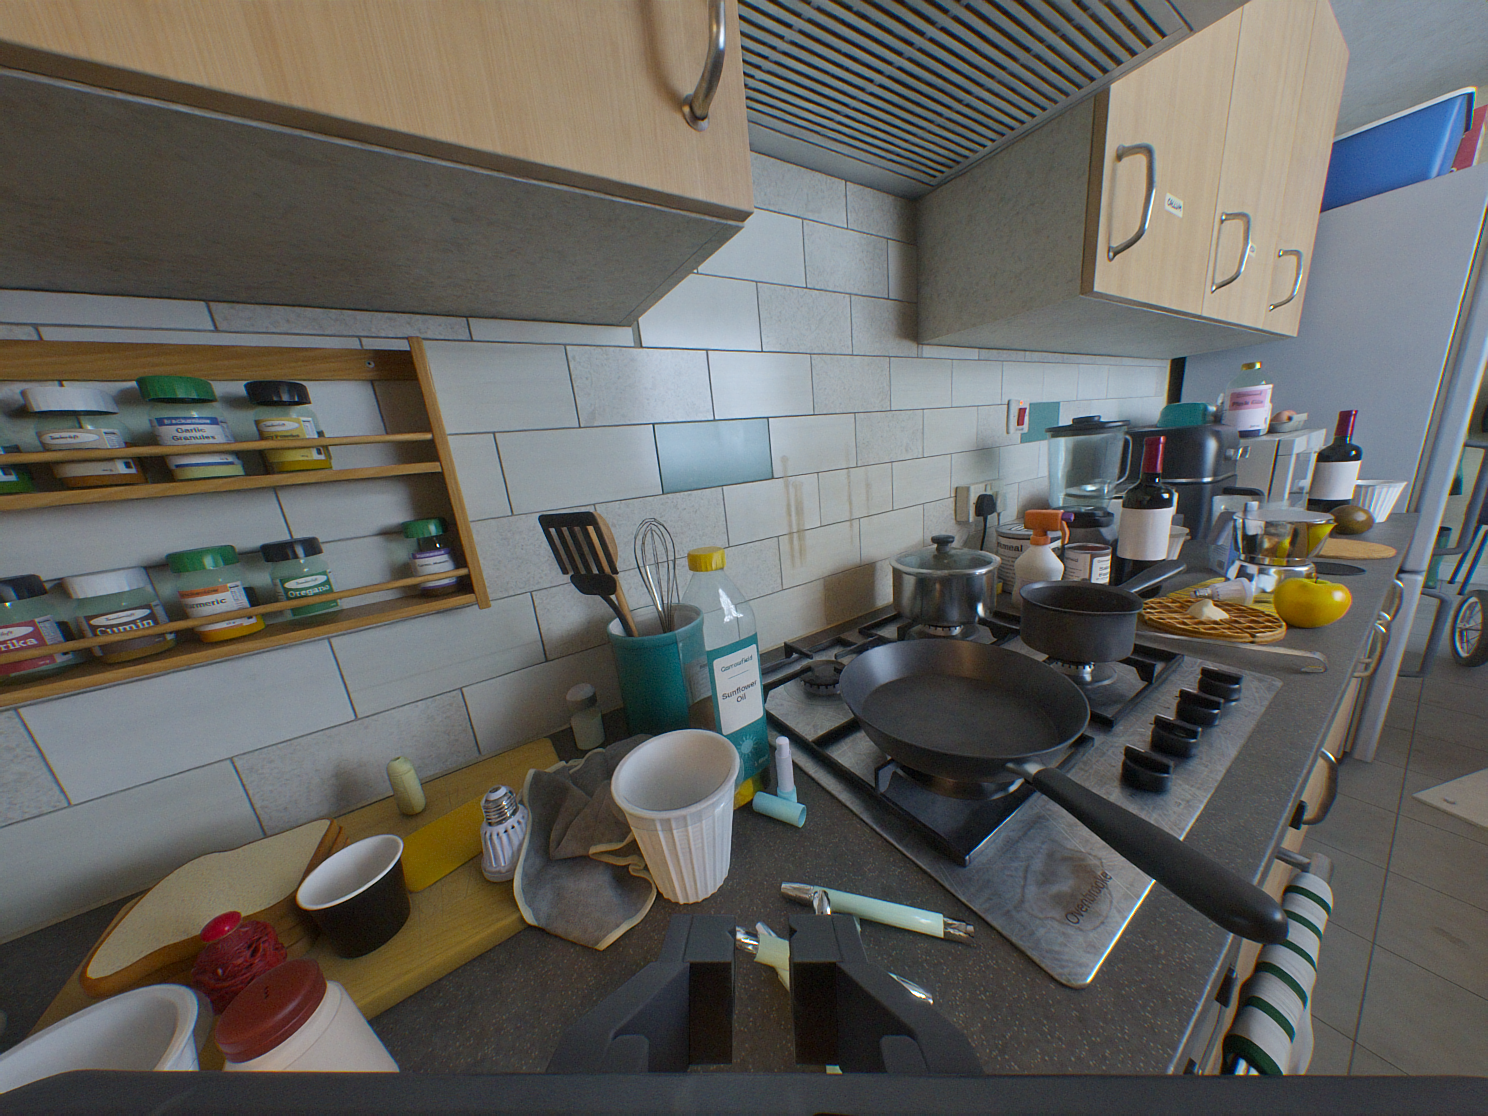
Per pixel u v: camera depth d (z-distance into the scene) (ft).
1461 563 9.311
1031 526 2.788
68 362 1.197
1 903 1.293
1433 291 4.006
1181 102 2.379
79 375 1.210
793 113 1.971
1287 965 1.442
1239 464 4.097
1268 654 2.133
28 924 1.326
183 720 1.433
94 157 0.761
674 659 1.787
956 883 1.184
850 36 1.608
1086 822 0.977
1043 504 4.287
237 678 1.485
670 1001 0.267
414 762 1.797
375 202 0.955
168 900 1.117
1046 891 1.141
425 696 1.783
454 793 1.649
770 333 2.378
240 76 0.677
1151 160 2.022
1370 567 3.055
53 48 0.590
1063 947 1.016
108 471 1.180
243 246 1.071
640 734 1.743
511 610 1.904
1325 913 1.597
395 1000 1.041
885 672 1.920
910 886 1.204
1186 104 2.414
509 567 1.875
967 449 3.489
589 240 1.205
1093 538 3.118
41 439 1.125
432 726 1.812
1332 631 2.283
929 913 1.089
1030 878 1.177
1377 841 4.241
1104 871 1.177
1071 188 2.167
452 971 1.107
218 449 1.246
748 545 2.512
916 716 1.660
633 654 1.765
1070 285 2.252
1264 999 1.367
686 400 2.183
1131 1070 0.827
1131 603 2.012
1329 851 4.192
